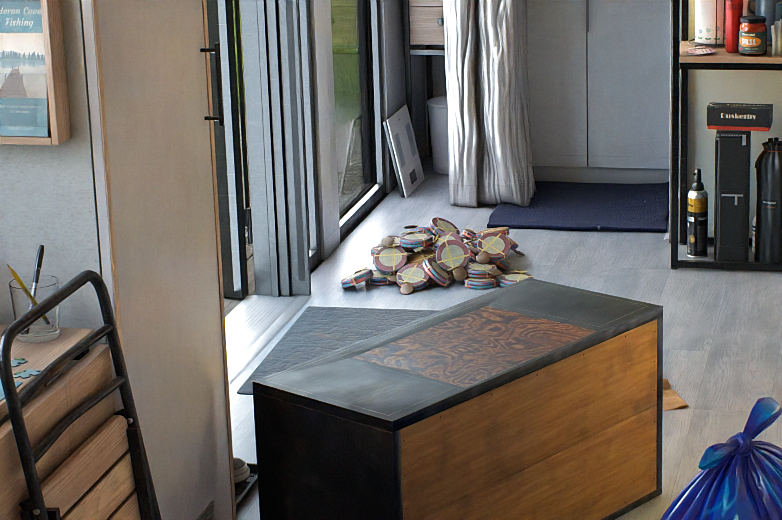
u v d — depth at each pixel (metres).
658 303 5.749
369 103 7.010
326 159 6.287
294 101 5.766
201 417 3.708
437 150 7.373
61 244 3.248
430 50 7.193
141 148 3.354
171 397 3.543
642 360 4.233
